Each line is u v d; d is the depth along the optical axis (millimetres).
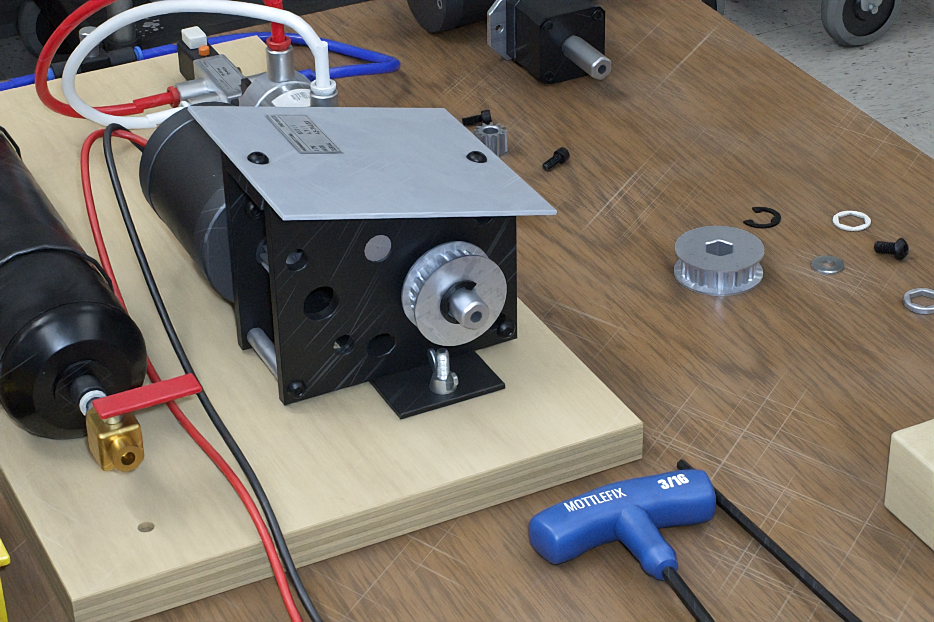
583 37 1219
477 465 884
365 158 910
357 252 896
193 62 1165
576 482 905
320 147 910
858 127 1172
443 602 840
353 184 882
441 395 922
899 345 989
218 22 2639
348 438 902
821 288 1032
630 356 985
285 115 935
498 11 1234
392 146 929
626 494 865
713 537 872
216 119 916
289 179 874
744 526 870
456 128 963
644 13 1304
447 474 879
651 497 864
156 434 907
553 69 1220
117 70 1207
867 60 2937
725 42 1267
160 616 837
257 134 910
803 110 1191
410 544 872
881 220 1086
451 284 903
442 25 1266
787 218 1090
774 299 1024
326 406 923
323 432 906
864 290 1030
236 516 858
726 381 966
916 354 982
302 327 902
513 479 890
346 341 960
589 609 835
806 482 902
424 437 902
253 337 946
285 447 898
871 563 855
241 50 1226
